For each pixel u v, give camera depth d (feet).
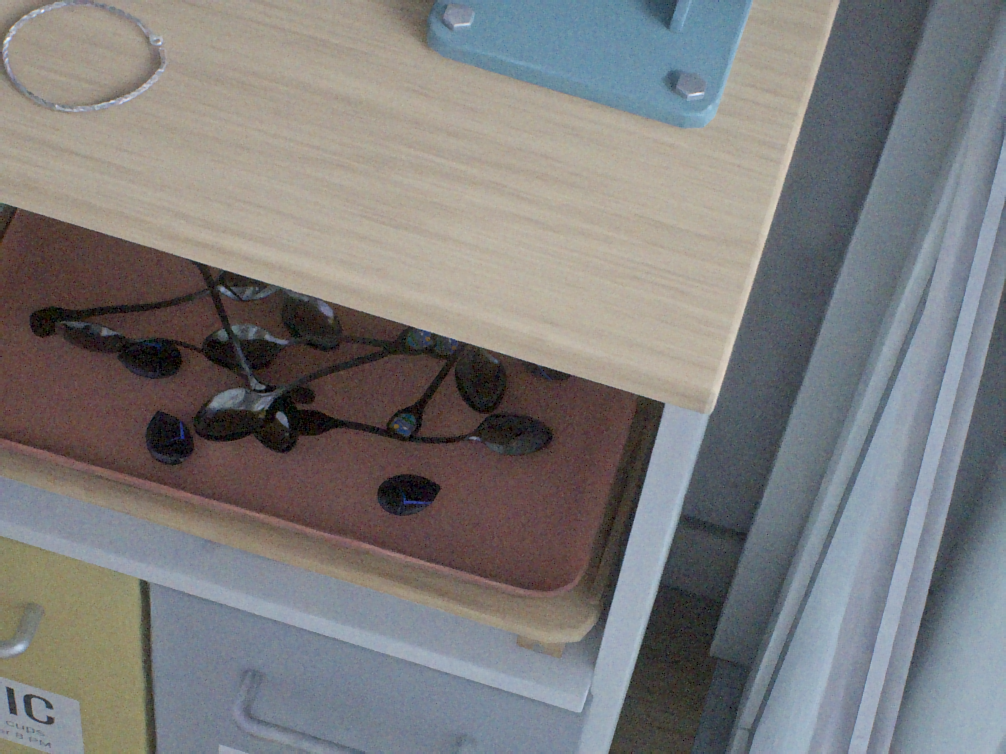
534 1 4.075
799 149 5.401
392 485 4.701
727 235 3.949
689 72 4.043
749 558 6.376
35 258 4.876
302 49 4.026
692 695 6.762
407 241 3.874
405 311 3.854
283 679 5.001
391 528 4.686
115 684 5.220
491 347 3.871
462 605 4.644
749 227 3.961
